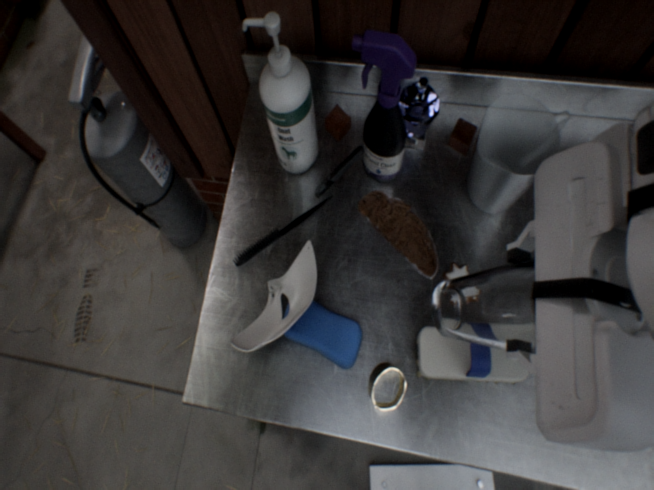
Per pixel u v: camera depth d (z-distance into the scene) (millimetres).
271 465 1383
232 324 669
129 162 1186
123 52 853
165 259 1669
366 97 792
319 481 1354
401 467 1334
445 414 596
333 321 610
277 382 632
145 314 1599
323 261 690
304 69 607
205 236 1687
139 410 1481
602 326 267
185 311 1588
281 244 707
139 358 1544
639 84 667
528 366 336
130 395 1502
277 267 694
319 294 672
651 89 662
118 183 1256
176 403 1478
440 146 742
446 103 771
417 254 666
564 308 302
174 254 1673
